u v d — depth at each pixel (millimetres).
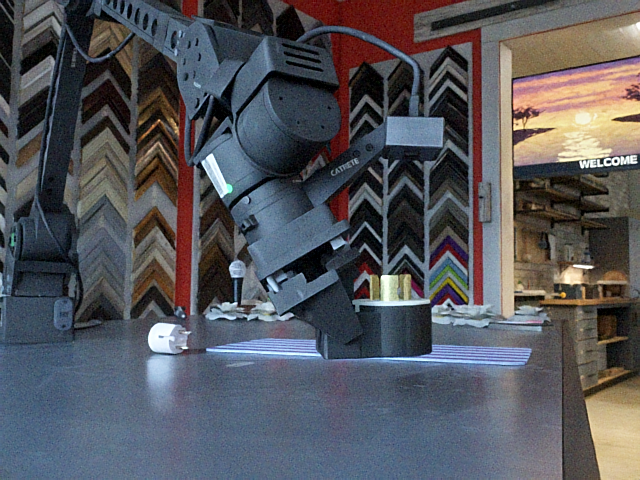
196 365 740
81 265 2618
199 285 3109
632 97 2910
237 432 404
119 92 2816
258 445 371
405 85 3792
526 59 5367
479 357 825
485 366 759
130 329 1324
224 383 606
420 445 376
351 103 4007
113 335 1163
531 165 3156
